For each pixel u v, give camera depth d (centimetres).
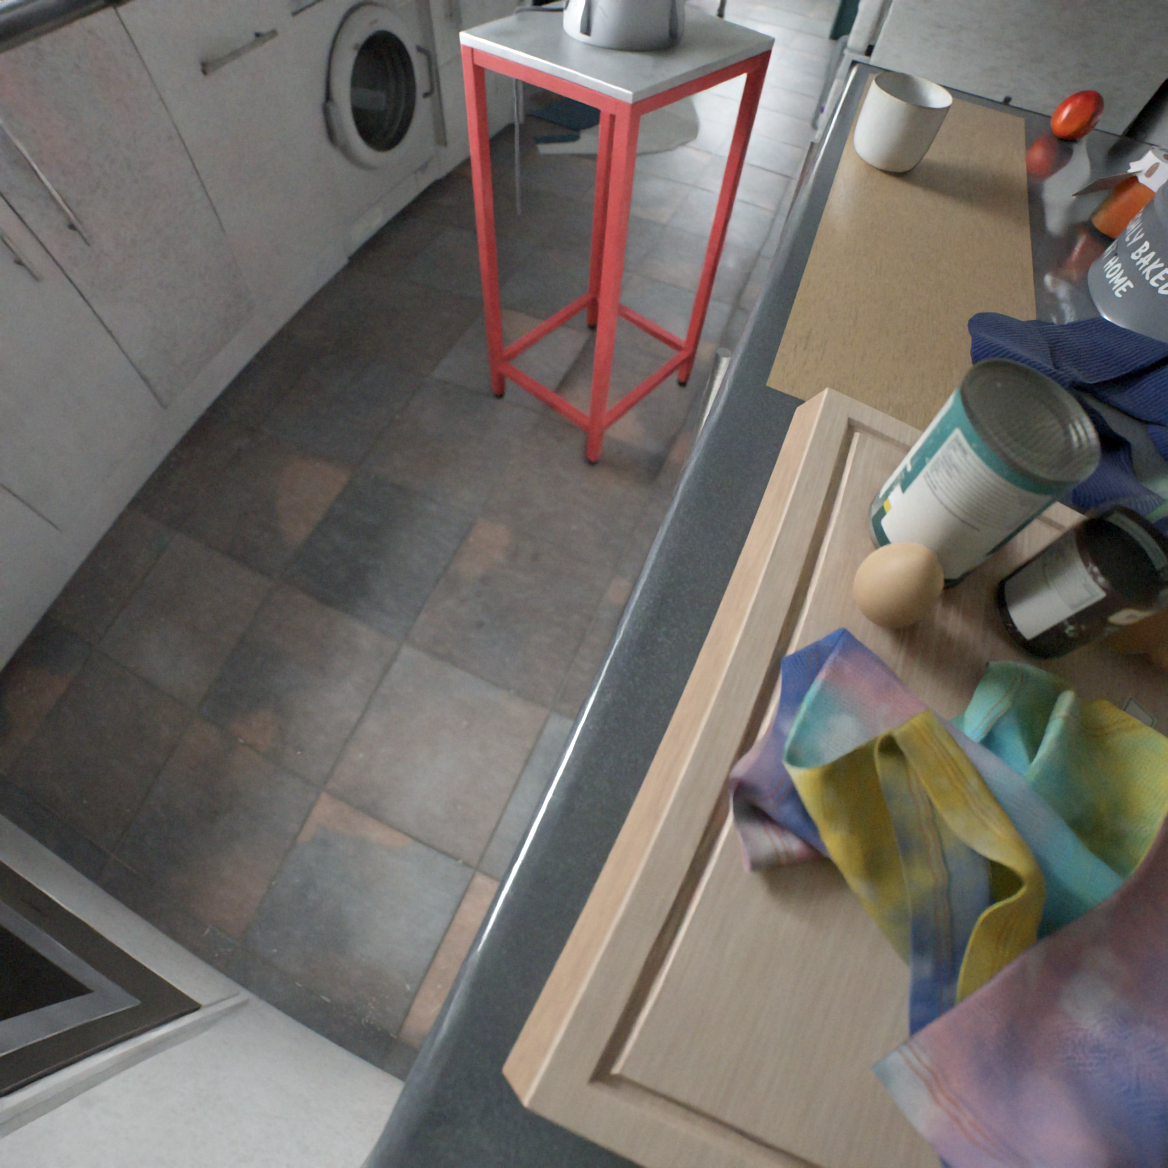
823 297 47.5
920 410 42.3
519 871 28.5
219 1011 76.6
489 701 124.7
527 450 152.2
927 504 27.8
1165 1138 18.7
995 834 23.0
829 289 48.1
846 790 24.2
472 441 152.9
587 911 26.9
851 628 30.8
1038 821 23.9
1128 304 47.6
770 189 216.9
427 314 173.8
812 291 47.8
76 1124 45.4
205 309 135.7
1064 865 23.3
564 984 24.6
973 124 68.0
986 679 28.4
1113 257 49.6
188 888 105.0
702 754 27.8
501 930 27.1
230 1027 73.0
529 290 179.8
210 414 155.7
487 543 140.4
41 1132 43.1
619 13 74.1
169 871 106.0
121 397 123.4
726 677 29.4
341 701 123.2
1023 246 54.9
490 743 121.0
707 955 23.9
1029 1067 20.5
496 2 180.1
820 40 307.0
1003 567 32.9
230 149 120.3
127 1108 49.6
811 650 29.9
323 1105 66.0
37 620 126.9
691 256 191.7
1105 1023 21.3
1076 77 95.8
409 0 151.4
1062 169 64.1
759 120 247.6
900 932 22.8
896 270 50.4
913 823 24.6
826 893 25.1
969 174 61.3
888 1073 21.5
